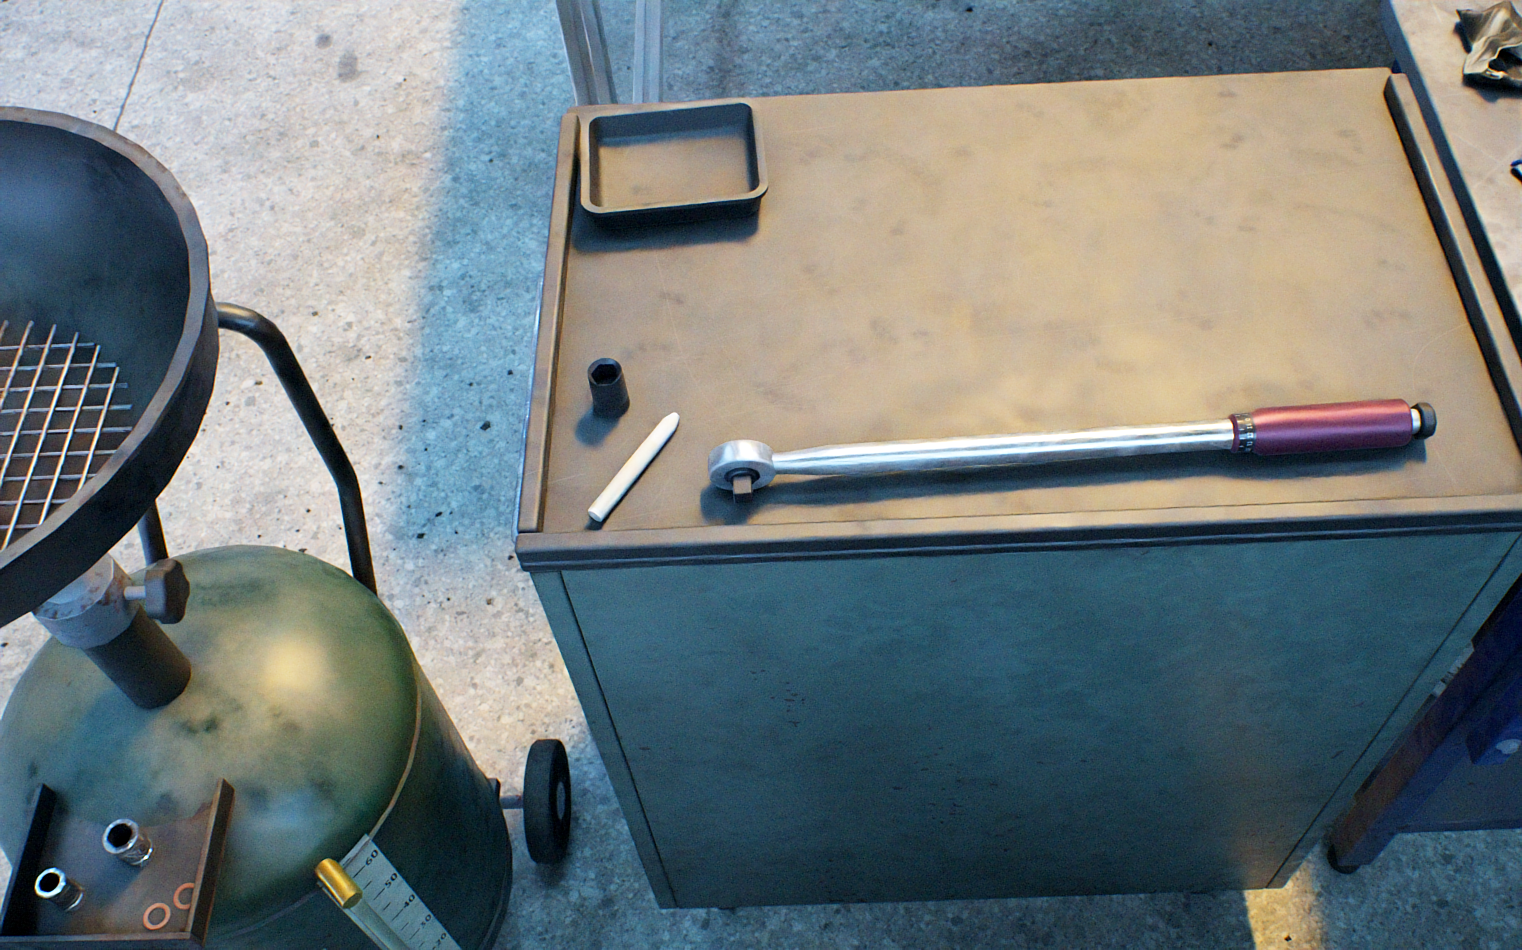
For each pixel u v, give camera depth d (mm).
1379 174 1122
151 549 1344
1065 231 1103
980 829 1387
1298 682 1128
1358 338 1029
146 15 2751
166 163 2506
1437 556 970
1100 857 1461
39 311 951
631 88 2558
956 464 961
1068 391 1015
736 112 1167
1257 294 1058
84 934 1048
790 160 1163
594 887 1728
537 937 1697
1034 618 1032
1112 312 1055
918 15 2635
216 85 2620
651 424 1016
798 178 1151
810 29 2627
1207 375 1017
